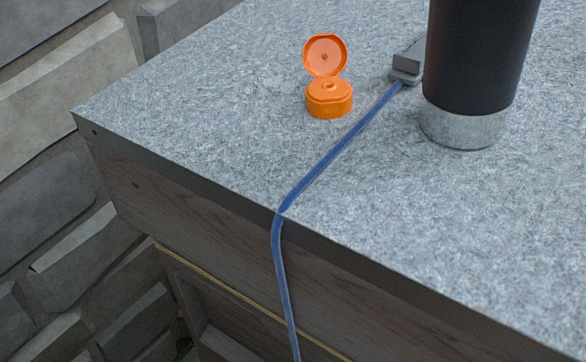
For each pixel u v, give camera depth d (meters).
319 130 0.455
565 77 0.482
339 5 0.622
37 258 0.847
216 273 0.533
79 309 0.951
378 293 0.374
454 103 0.392
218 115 0.482
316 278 0.415
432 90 0.402
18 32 0.672
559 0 0.588
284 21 0.604
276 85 0.510
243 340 0.739
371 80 0.503
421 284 0.335
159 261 1.084
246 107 0.488
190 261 0.612
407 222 0.372
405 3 0.612
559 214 0.366
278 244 0.399
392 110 0.467
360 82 0.502
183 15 0.884
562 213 0.366
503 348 0.324
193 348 1.277
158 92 0.518
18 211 0.779
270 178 0.416
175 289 0.706
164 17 0.848
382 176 0.407
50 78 0.729
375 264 0.353
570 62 0.499
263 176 0.418
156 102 0.505
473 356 0.350
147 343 1.135
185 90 0.517
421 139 0.435
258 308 0.573
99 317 1.016
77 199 0.859
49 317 0.913
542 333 0.303
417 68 0.477
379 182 0.403
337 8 0.617
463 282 0.332
